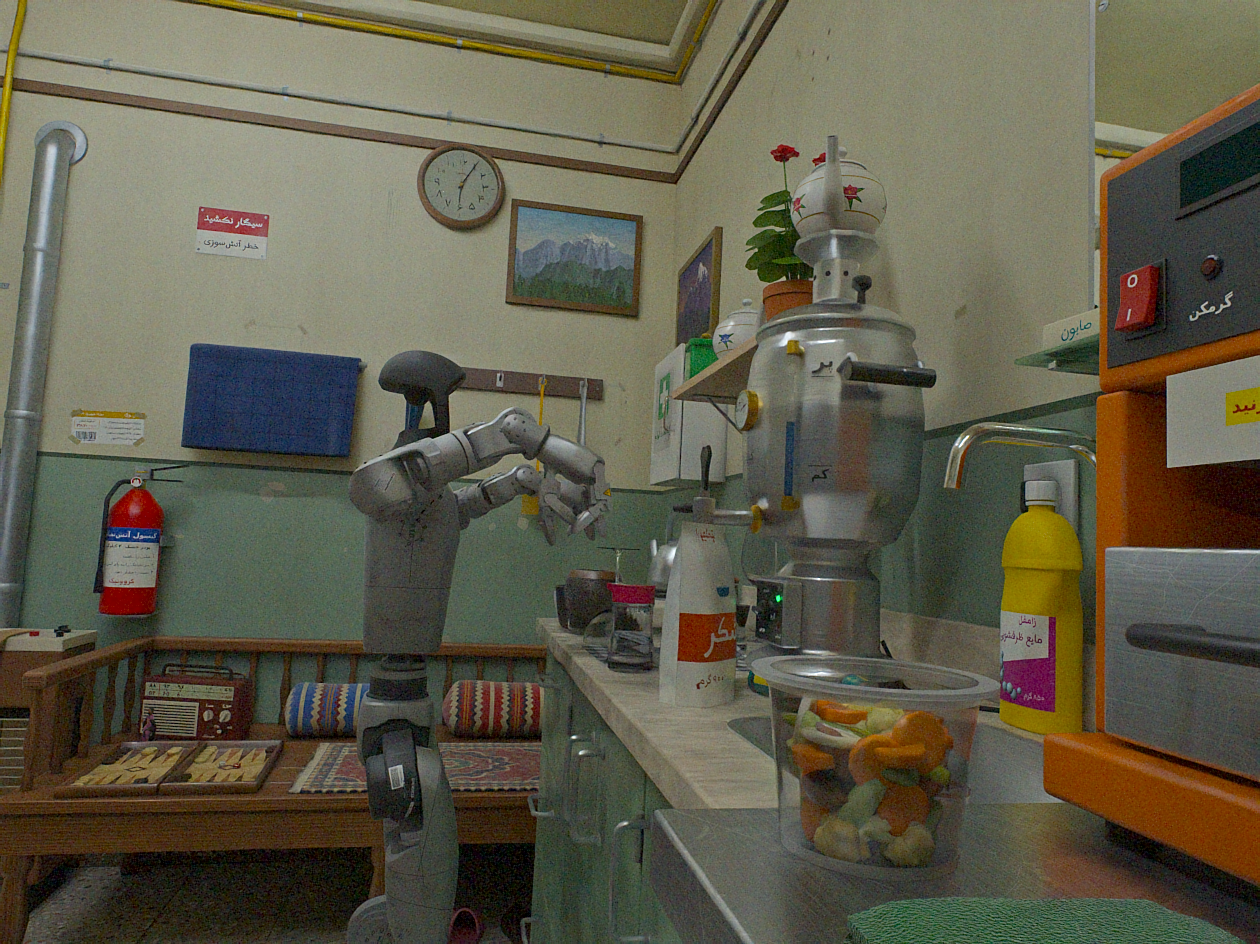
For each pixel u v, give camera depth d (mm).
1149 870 335
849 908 284
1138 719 367
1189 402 364
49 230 2455
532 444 1073
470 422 2748
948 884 310
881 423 1021
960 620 1126
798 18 1877
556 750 1553
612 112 2929
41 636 2205
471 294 2779
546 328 2824
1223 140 358
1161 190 391
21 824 1743
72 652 2233
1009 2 1109
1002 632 898
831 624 1045
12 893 1738
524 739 2494
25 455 2402
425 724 1265
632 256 2888
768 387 1073
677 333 2718
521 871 2549
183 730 2286
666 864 352
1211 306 360
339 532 2637
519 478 1584
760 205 2049
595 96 2920
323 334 2670
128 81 2601
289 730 2370
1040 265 1013
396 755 1181
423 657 1320
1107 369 418
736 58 2334
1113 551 387
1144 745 363
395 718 1249
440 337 2747
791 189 1850
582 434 2776
